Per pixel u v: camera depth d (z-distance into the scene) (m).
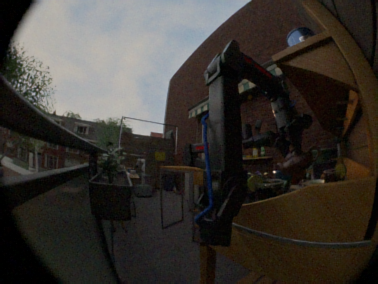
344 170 0.232
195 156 0.715
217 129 0.241
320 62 0.171
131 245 0.925
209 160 0.231
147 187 3.127
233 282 0.531
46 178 0.095
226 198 0.192
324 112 0.501
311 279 0.068
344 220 0.089
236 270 0.688
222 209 0.180
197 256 0.941
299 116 0.287
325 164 0.593
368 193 0.070
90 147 0.398
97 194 0.324
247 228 0.235
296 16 1.572
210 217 0.198
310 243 0.118
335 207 0.112
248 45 2.644
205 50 4.330
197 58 4.740
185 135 4.426
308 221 0.141
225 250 0.261
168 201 2.969
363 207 0.069
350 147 0.470
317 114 0.536
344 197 0.104
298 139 0.300
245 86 2.317
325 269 0.062
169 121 5.969
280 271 0.129
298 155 0.286
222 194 0.194
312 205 0.146
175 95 5.910
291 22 1.692
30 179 0.050
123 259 0.643
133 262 0.652
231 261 0.837
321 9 0.131
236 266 0.748
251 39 2.577
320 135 1.341
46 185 0.090
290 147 1.698
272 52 2.102
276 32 2.008
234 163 0.224
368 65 0.080
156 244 1.078
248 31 2.674
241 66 0.272
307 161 0.267
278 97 0.392
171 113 5.921
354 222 0.071
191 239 1.304
